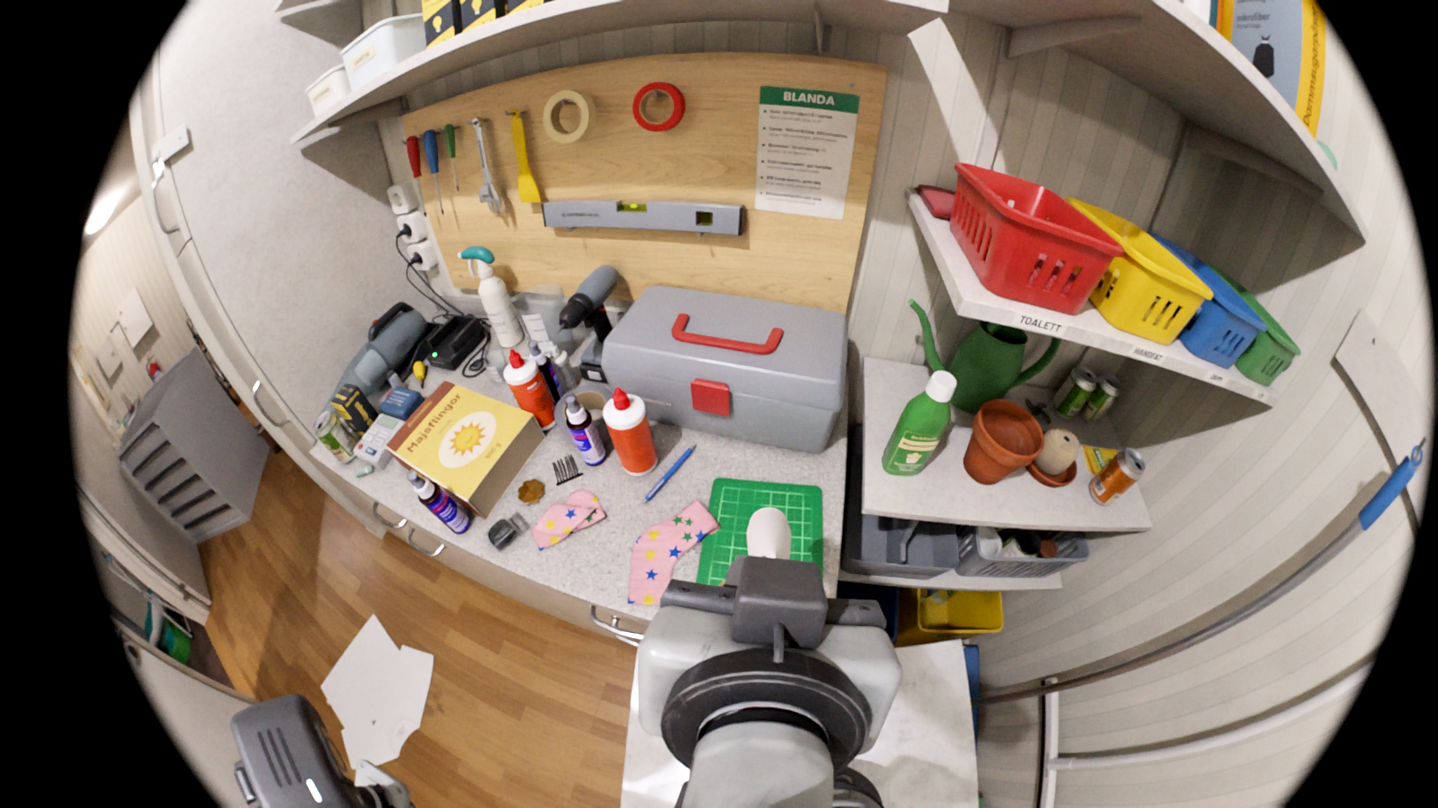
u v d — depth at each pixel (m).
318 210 0.500
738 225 0.632
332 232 0.560
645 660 0.112
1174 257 0.284
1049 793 0.379
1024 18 0.277
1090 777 0.336
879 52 0.439
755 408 0.617
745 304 0.696
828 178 0.573
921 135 0.515
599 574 0.504
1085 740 0.419
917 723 0.408
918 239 0.640
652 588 0.495
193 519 0.676
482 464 0.545
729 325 0.648
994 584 0.761
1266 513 0.236
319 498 1.303
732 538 0.557
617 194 0.652
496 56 0.454
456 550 0.692
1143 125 0.363
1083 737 0.430
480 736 0.793
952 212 0.413
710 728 0.095
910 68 0.445
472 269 0.733
